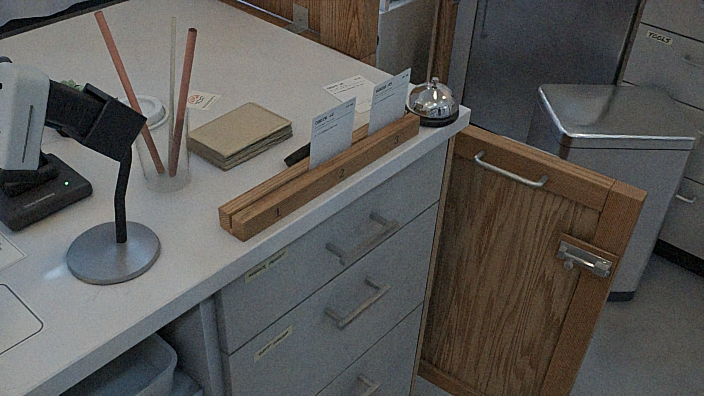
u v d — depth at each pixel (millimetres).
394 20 2435
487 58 2250
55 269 747
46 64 1131
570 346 1311
